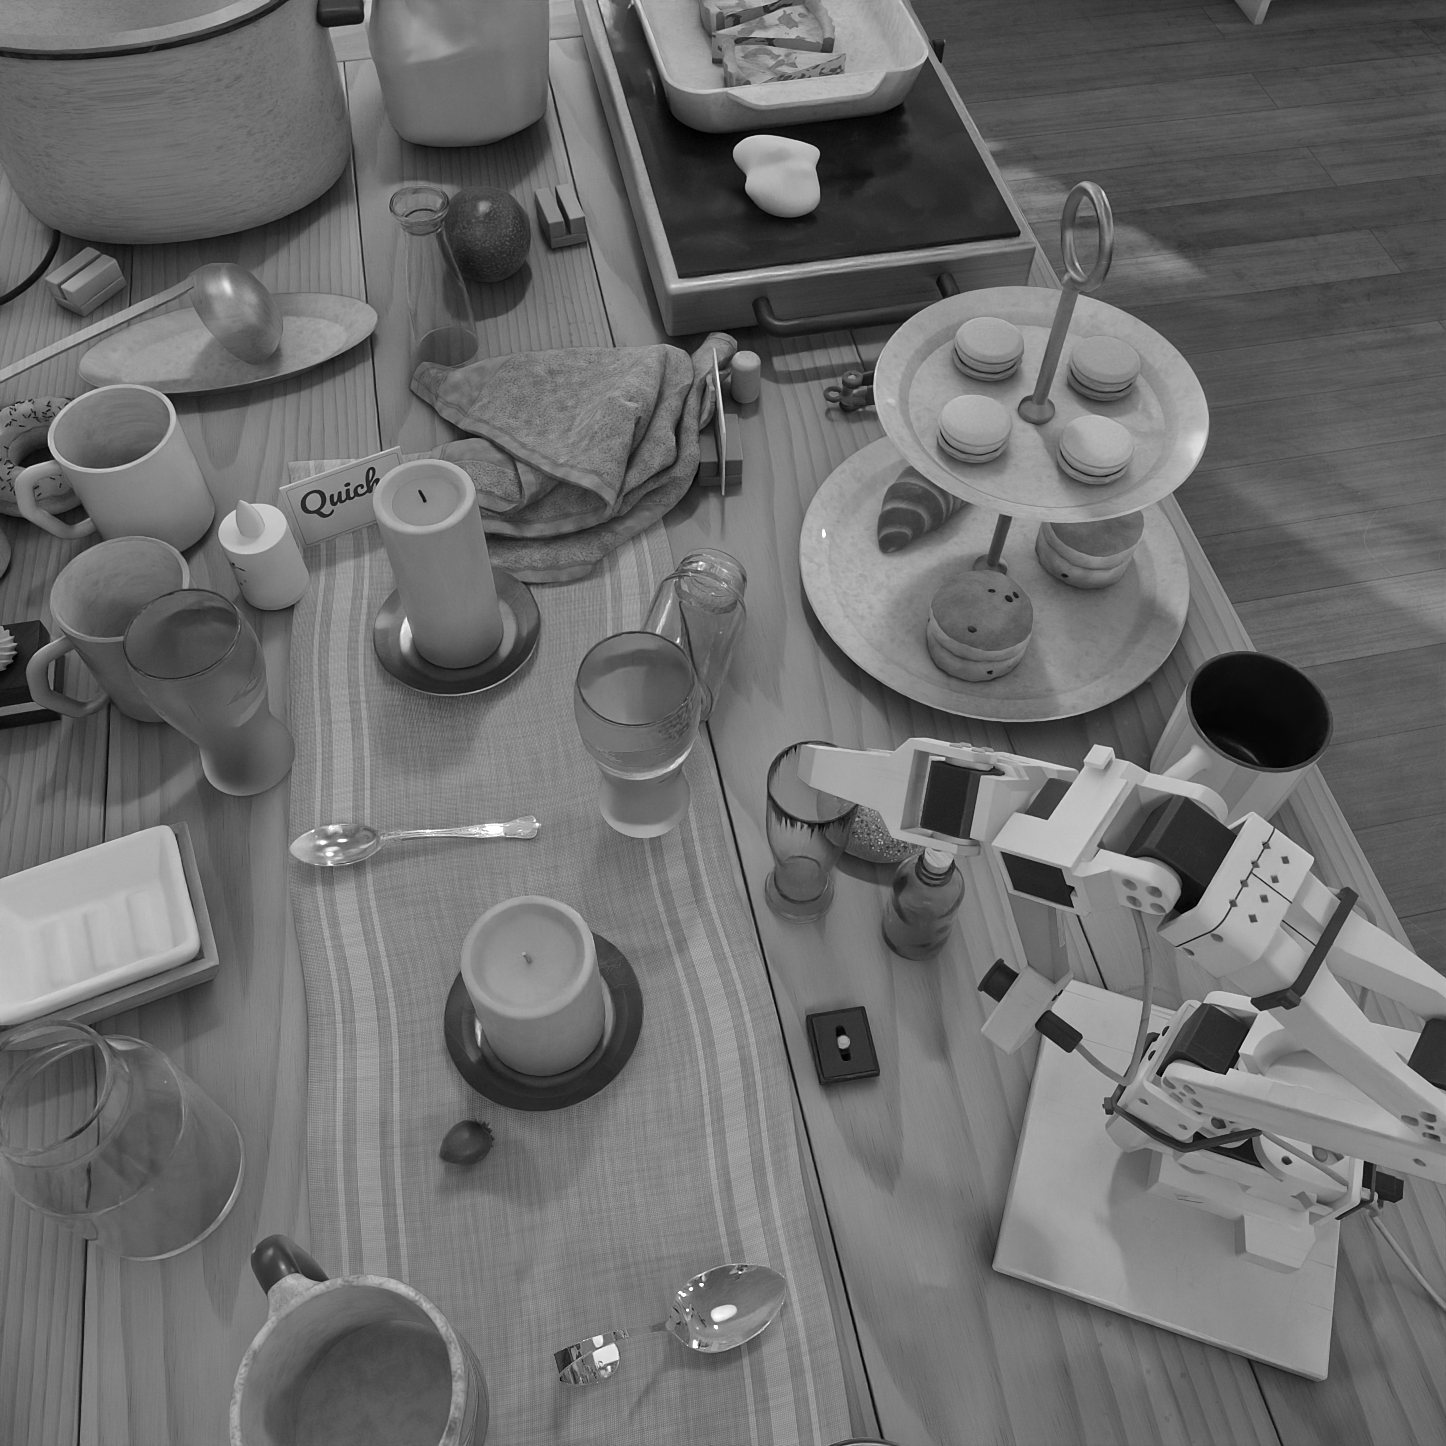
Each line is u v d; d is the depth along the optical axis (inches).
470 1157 26.83
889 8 44.76
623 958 29.60
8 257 43.16
